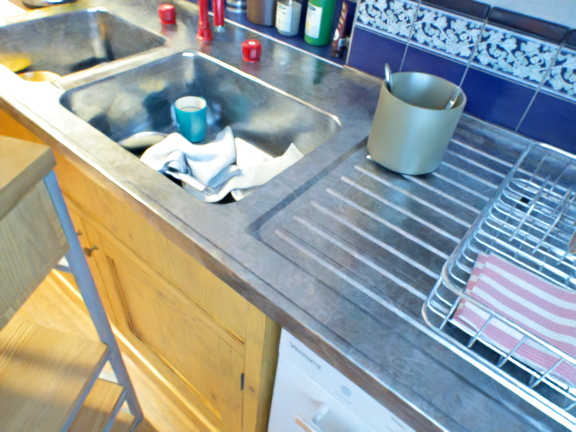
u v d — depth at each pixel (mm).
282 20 1196
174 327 987
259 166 1041
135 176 717
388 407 499
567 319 539
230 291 683
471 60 904
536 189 795
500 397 493
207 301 767
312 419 647
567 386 483
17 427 802
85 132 799
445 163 835
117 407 1074
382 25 992
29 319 1487
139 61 1033
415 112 703
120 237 898
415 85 817
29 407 830
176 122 1114
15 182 566
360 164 805
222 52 1121
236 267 587
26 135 969
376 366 497
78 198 954
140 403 1311
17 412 821
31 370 883
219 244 621
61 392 856
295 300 560
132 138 1007
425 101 831
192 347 975
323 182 761
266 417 974
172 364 1170
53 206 653
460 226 706
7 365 886
